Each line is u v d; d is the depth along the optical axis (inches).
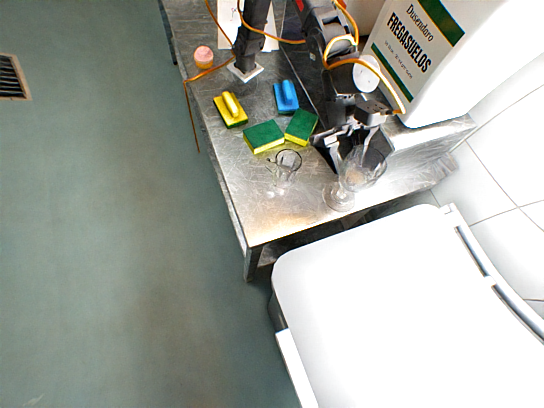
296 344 23.14
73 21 81.44
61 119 68.84
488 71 19.91
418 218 27.81
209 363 52.04
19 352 50.30
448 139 26.16
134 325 53.09
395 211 42.45
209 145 60.12
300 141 32.02
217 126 32.51
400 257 25.41
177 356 51.89
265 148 31.46
